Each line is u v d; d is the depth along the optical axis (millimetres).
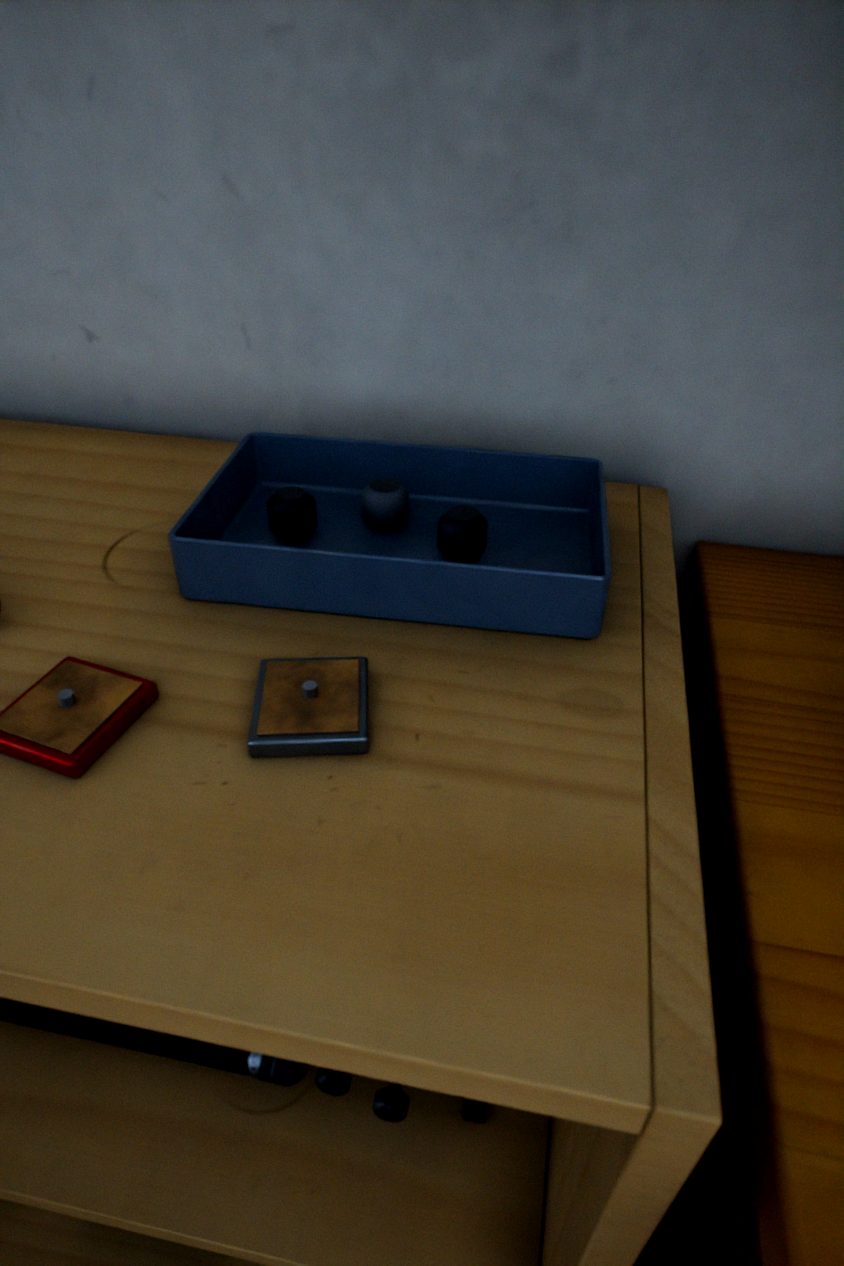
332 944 238
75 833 268
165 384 518
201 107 415
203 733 307
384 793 285
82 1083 484
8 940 237
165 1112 472
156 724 311
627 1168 230
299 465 454
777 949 283
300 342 483
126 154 437
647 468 490
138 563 401
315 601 365
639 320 438
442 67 385
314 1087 485
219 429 531
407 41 381
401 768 295
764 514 494
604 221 412
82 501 451
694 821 278
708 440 472
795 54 357
